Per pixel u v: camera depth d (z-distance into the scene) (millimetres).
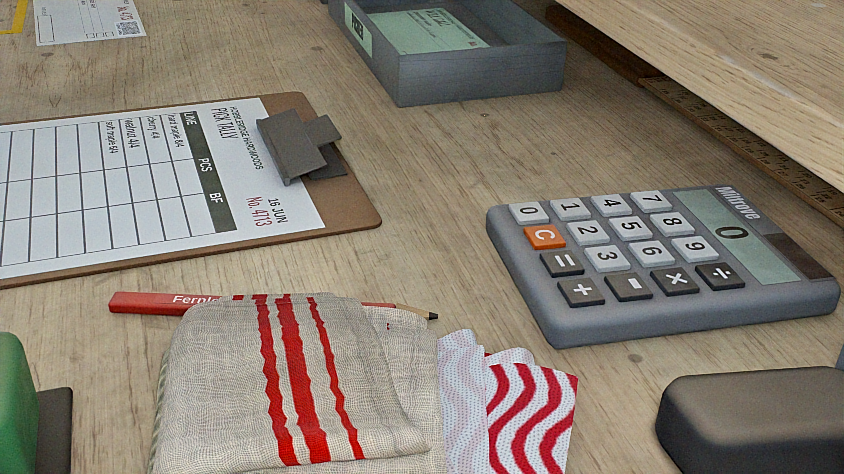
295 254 518
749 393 352
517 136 667
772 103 425
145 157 613
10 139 631
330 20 895
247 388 371
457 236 540
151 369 426
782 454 338
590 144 659
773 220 568
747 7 530
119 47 810
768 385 357
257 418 353
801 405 347
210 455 327
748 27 496
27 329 450
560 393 396
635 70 757
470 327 462
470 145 652
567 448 372
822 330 468
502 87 728
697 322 454
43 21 865
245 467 327
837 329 469
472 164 625
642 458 385
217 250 514
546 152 645
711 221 520
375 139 656
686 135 677
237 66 777
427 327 461
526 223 512
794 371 366
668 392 358
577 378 404
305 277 498
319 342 395
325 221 545
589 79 773
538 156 639
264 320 428
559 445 373
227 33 852
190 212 550
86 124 656
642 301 449
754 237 506
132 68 766
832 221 569
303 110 691
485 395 399
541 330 455
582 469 378
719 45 468
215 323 416
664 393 361
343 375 375
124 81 740
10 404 330
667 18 507
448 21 888
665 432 360
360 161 624
